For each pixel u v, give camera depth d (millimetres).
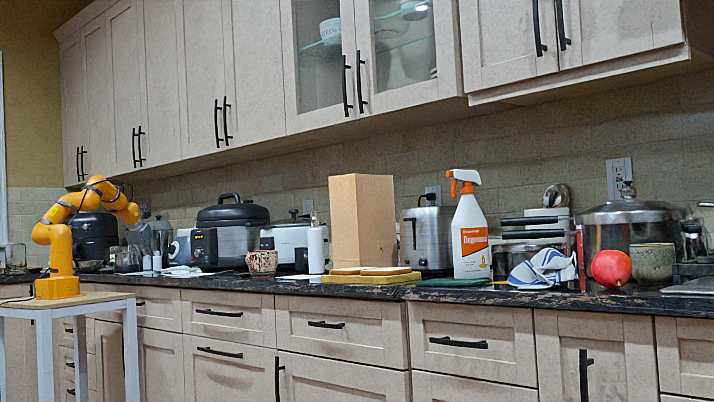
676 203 1608
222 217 2471
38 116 3762
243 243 2483
